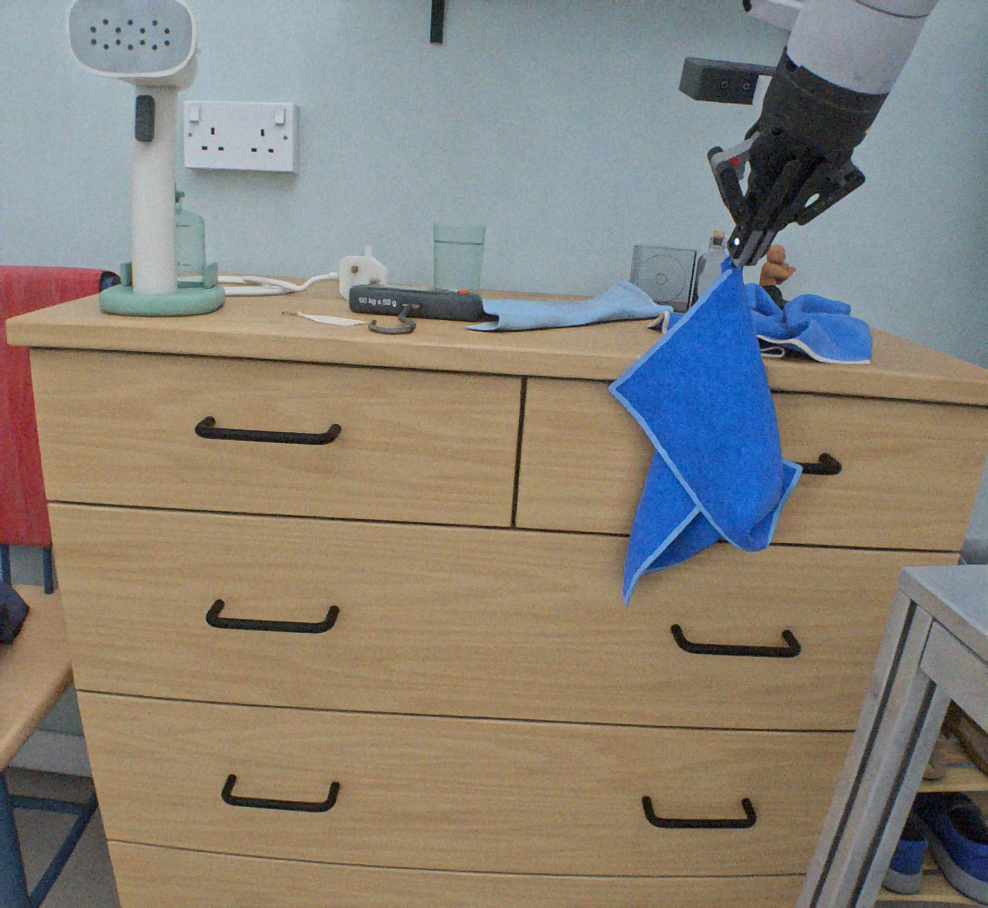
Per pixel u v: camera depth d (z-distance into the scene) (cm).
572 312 82.2
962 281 106.6
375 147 101.1
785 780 79.7
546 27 96.4
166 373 65.5
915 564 71.6
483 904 85.3
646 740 77.8
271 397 66.2
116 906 108.3
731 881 84.5
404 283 106.8
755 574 71.8
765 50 97.0
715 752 78.4
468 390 66.0
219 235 104.6
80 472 68.4
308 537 70.4
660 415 64.6
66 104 98.6
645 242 105.1
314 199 103.2
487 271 106.3
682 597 72.5
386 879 84.0
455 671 75.1
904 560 71.4
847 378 64.5
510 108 99.6
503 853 82.7
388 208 103.6
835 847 55.5
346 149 101.1
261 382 65.7
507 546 70.8
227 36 96.3
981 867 105.9
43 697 86.6
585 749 78.2
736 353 61.1
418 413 66.7
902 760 51.0
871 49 43.1
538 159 101.6
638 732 77.5
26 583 121.9
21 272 98.4
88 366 65.2
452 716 77.3
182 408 66.5
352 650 74.3
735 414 61.1
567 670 75.1
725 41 96.7
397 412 66.6
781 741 78.0
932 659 46.0
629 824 81.4
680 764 78.9
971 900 107.6
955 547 71.0
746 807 79.2
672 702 76.4
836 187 55.4
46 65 96.9
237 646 74.2
